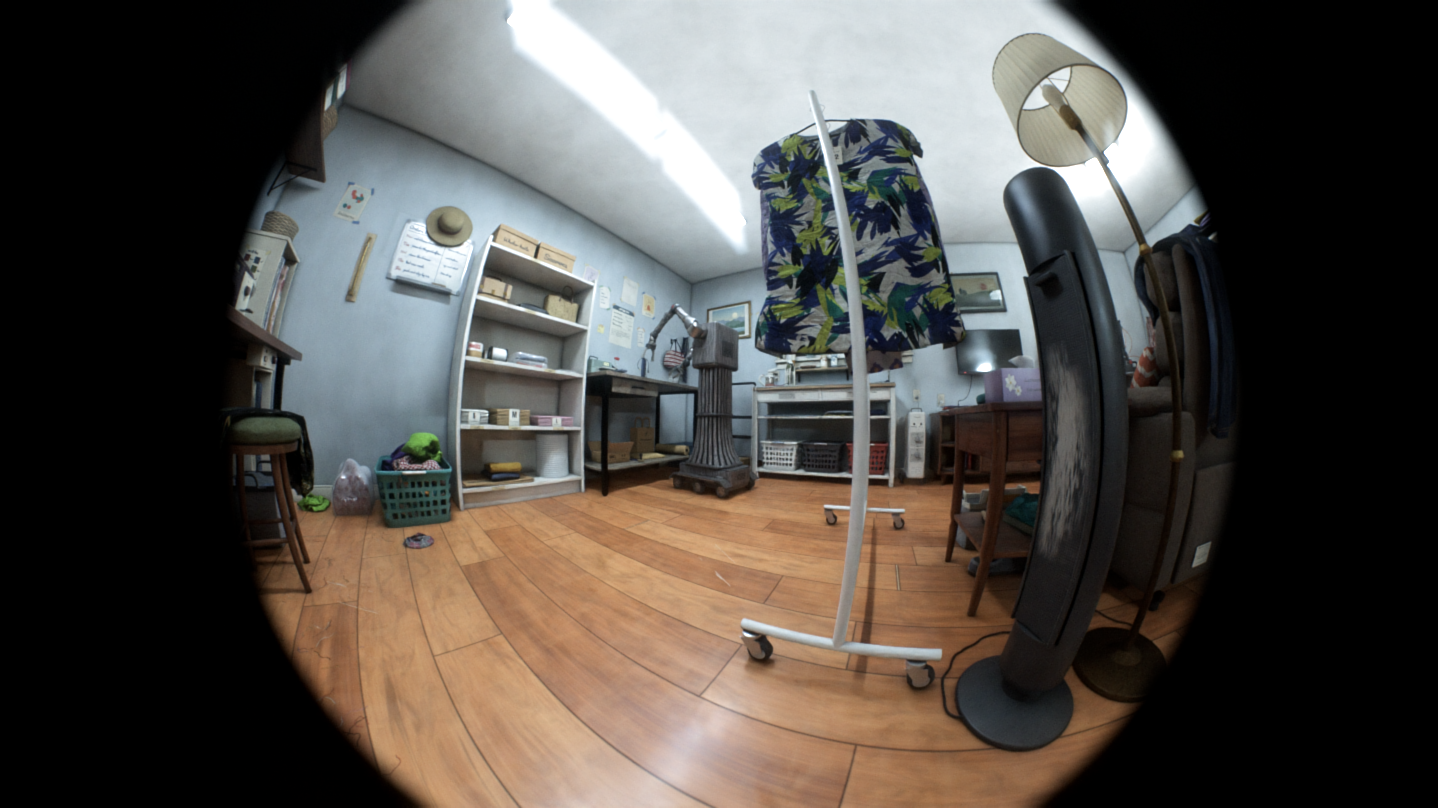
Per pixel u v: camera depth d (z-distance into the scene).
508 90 0.781
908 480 2.292
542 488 1.605
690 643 0.547
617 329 2.684
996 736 0.134
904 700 0.306
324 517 0.413
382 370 0.914
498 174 1.392
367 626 0.202
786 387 2.593
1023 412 0.495
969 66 0.563
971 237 2.087
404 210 0.855
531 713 0.249
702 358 2.184
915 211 0.485
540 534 1.064
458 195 1.167
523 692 0.289
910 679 0.334
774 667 0.466
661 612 0.668
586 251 2.287
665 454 2.860
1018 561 0.603
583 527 1.235
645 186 1.930
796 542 1.192
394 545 0.559
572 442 1.941
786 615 0.666
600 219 2.295
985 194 1.481
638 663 0.458
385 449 0.917
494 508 1.246
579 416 1.912
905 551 0.976
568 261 1.791
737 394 3.371
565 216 2.031
